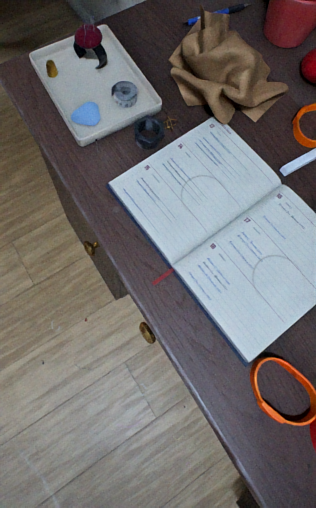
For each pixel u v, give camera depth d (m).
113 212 0.497
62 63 0.598
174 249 0.464
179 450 1.034
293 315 0.431
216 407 0.404
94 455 1.028
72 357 1.130
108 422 1.061
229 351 0.427
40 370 1.115
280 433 0.395
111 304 1.194
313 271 0.452
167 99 0.573
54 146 0.538
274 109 0.566
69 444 1.039
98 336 1.155
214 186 0.498
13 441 1.041
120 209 0.499
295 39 0.594
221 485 1.002
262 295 0.440
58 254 1.261
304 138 0.528
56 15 1.721
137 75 0.581
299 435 0.394
